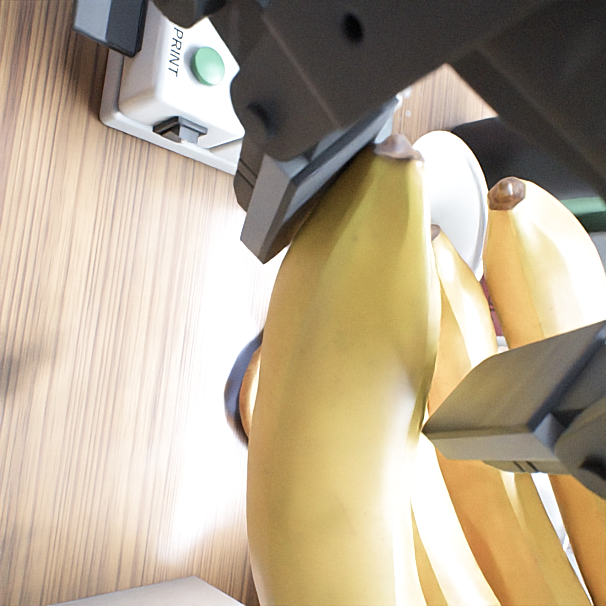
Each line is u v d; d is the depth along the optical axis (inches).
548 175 18.14
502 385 3.83
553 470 3.55
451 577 6.26
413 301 3.69
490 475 7.10
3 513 10.57
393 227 3.62
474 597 6.37
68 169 11.32
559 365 3.36
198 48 10.48
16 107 10.64
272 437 4.20
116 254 12.02
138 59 10.53
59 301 11.23
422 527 6.10
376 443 4.06
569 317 6.34
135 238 12.32
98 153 11.73
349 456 4.09
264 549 4.68
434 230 5.97
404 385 3.89
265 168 3.26
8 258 10.58
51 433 11.16
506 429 3.27
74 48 11.37
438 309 3.92
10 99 10.57
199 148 12.43
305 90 2.42
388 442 4.08
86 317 11.60
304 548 4.46
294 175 3.14
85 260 11.57
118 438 12.11
